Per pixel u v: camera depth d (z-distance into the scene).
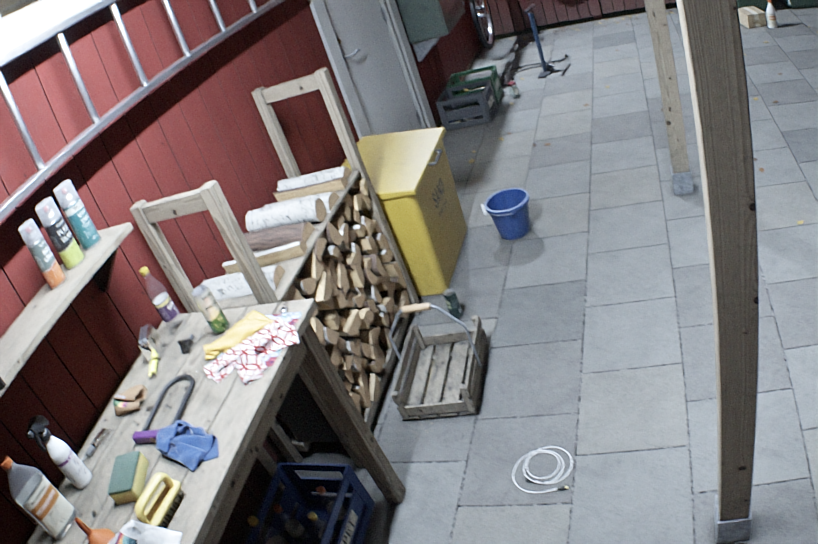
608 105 4.551
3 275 1.329
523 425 2.372
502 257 3.324
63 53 1.505
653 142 3.915
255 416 1.455
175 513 1.229
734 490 1.582
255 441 1.490
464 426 2.446
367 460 2.077
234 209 2.430
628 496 1.989
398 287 2.995
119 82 1.832
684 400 2.248
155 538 1.143
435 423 2.499
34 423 1.241
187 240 2.136
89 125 1.695
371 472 2.117
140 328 1.775
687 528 1.823
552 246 3.283
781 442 1.963
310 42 3.150
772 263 2.704
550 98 4.944
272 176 2.719
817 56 4.421
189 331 1.839
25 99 1.427
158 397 1.573
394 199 2.890
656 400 2.289
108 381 1.675
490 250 3.407
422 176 2.953
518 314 2.915
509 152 4.328
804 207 2.959
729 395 1.375
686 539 1.792
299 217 2.344
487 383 2.607
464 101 4.783
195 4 2.242
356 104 3.565
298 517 2.221
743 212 1.107
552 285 3.021
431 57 5.012
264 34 2.733
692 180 3.436
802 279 2.565
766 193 3.145
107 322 1.711
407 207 2.907
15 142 1.393
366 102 3.808
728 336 1.277
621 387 2.391
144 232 1.858
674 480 1.986
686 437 2.112
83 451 1.478
